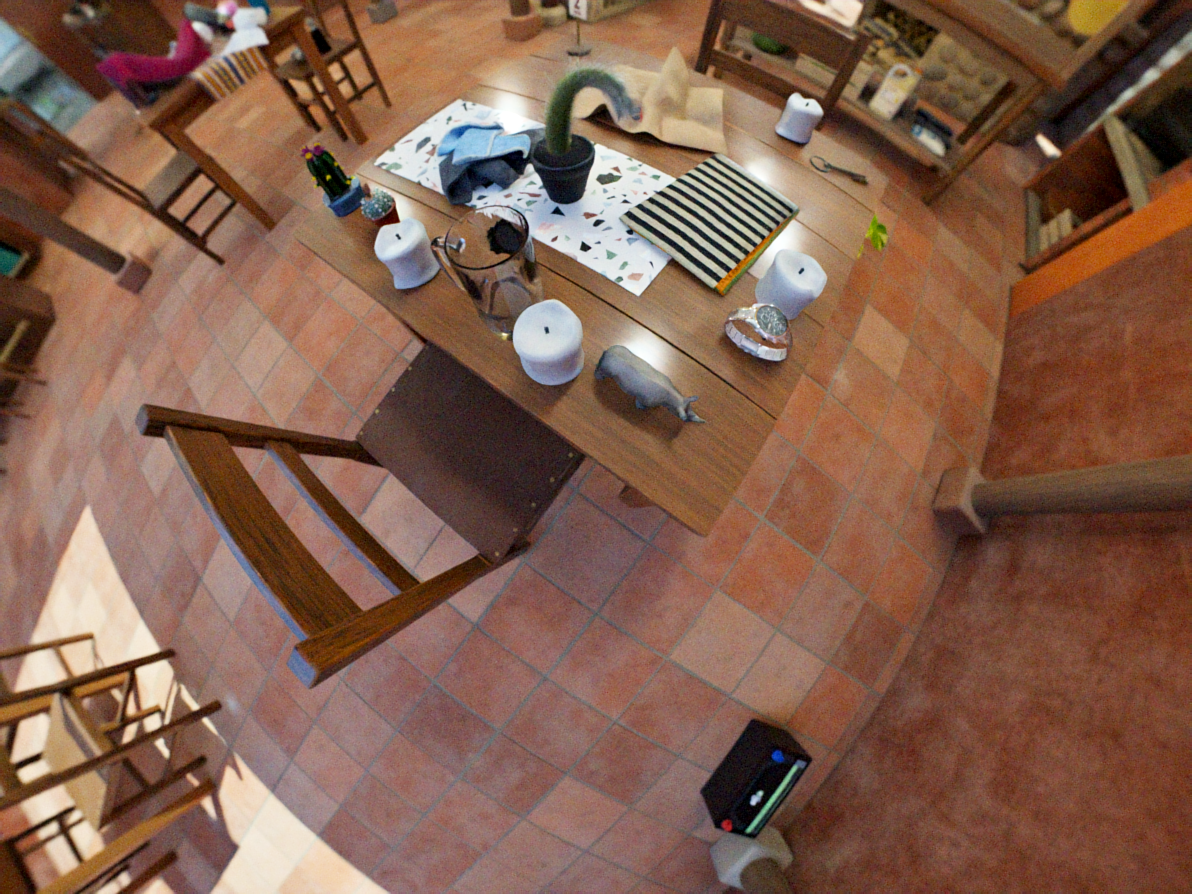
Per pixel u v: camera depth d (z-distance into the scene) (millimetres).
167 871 702
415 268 406
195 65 676
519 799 930
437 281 443
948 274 1367
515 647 1044
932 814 555
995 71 1306
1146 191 695
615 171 482
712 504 393
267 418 1171
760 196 467
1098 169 1127
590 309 435
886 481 1155
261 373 1208
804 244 466
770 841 797
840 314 1283
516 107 524
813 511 1134
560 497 1135
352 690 990
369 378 1203
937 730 720
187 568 1038
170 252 1374
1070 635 527
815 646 1044
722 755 971
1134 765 270
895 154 1552
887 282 1329
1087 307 841
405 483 684
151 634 964
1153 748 258
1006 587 794
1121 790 266
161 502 1087
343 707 973
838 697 1004
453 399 718
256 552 268
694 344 428
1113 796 271
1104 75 1388
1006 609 753
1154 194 656
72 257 1433
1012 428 1071
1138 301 627
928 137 1195
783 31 532
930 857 477
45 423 1146
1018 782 438
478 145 437
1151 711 292
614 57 570
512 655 1038
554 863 871
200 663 960
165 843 739
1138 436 544
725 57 662
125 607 976
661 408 412
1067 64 555
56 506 1048
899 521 1127
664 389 355
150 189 924
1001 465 1057
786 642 1049
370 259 452
